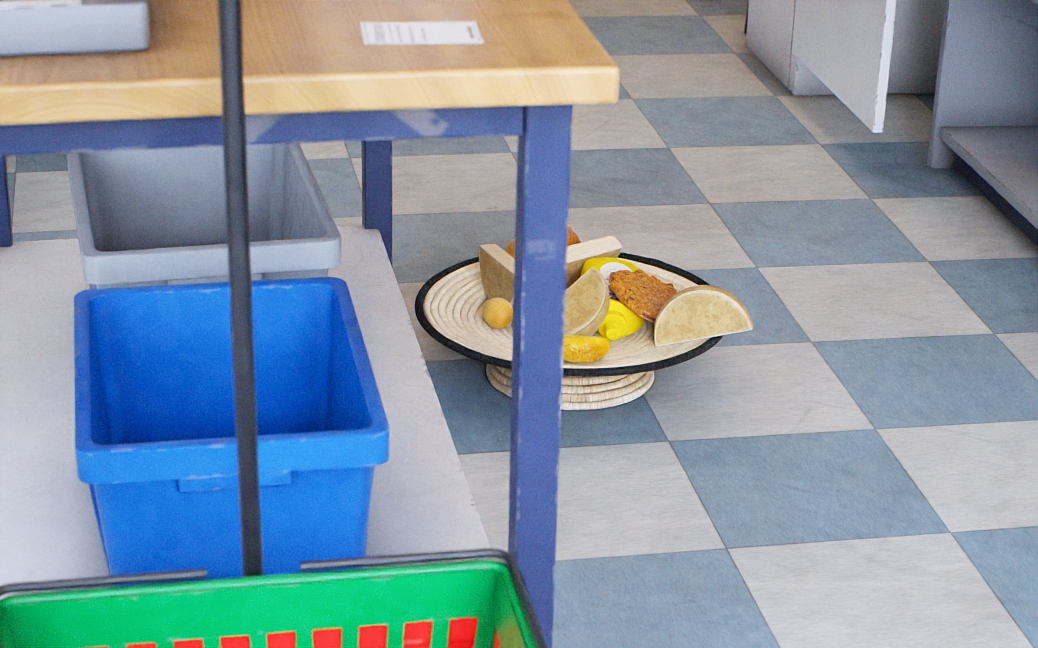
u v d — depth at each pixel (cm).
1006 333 327.8
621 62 441.4
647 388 302.7
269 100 167.1
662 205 368.5
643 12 476.1
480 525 229.4
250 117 172.0
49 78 163.7
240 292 168.5
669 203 369.5
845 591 257.2
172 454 198.5
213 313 232.6
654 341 294.6
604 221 360.4
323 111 168.8
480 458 282.5
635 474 280.7
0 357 260.5
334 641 184.4
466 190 370.3
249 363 172.0
